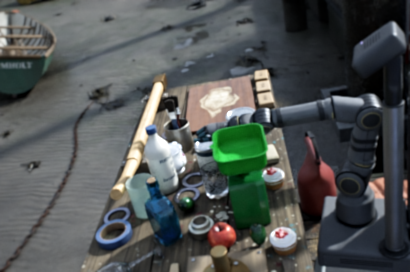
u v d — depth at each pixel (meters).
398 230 1.335
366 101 1.314
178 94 2.196
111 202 1.490
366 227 1.506
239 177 1.220
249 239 1.202
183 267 1.161
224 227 1.178
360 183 1.441
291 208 1.278
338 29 6.903
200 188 1.457
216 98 2.023
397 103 1.145
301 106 1.347
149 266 1.189
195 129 1.800
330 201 1.659
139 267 1.194
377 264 1.414
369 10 2.990
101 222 1.404
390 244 1.369
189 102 2.048
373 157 1.414
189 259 1.156
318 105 1.328
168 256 1.208
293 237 1.115
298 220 1.228
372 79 3.218
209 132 1.393
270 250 1.150
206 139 1.402
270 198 1.337
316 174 2.246
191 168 1.575
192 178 1.518
